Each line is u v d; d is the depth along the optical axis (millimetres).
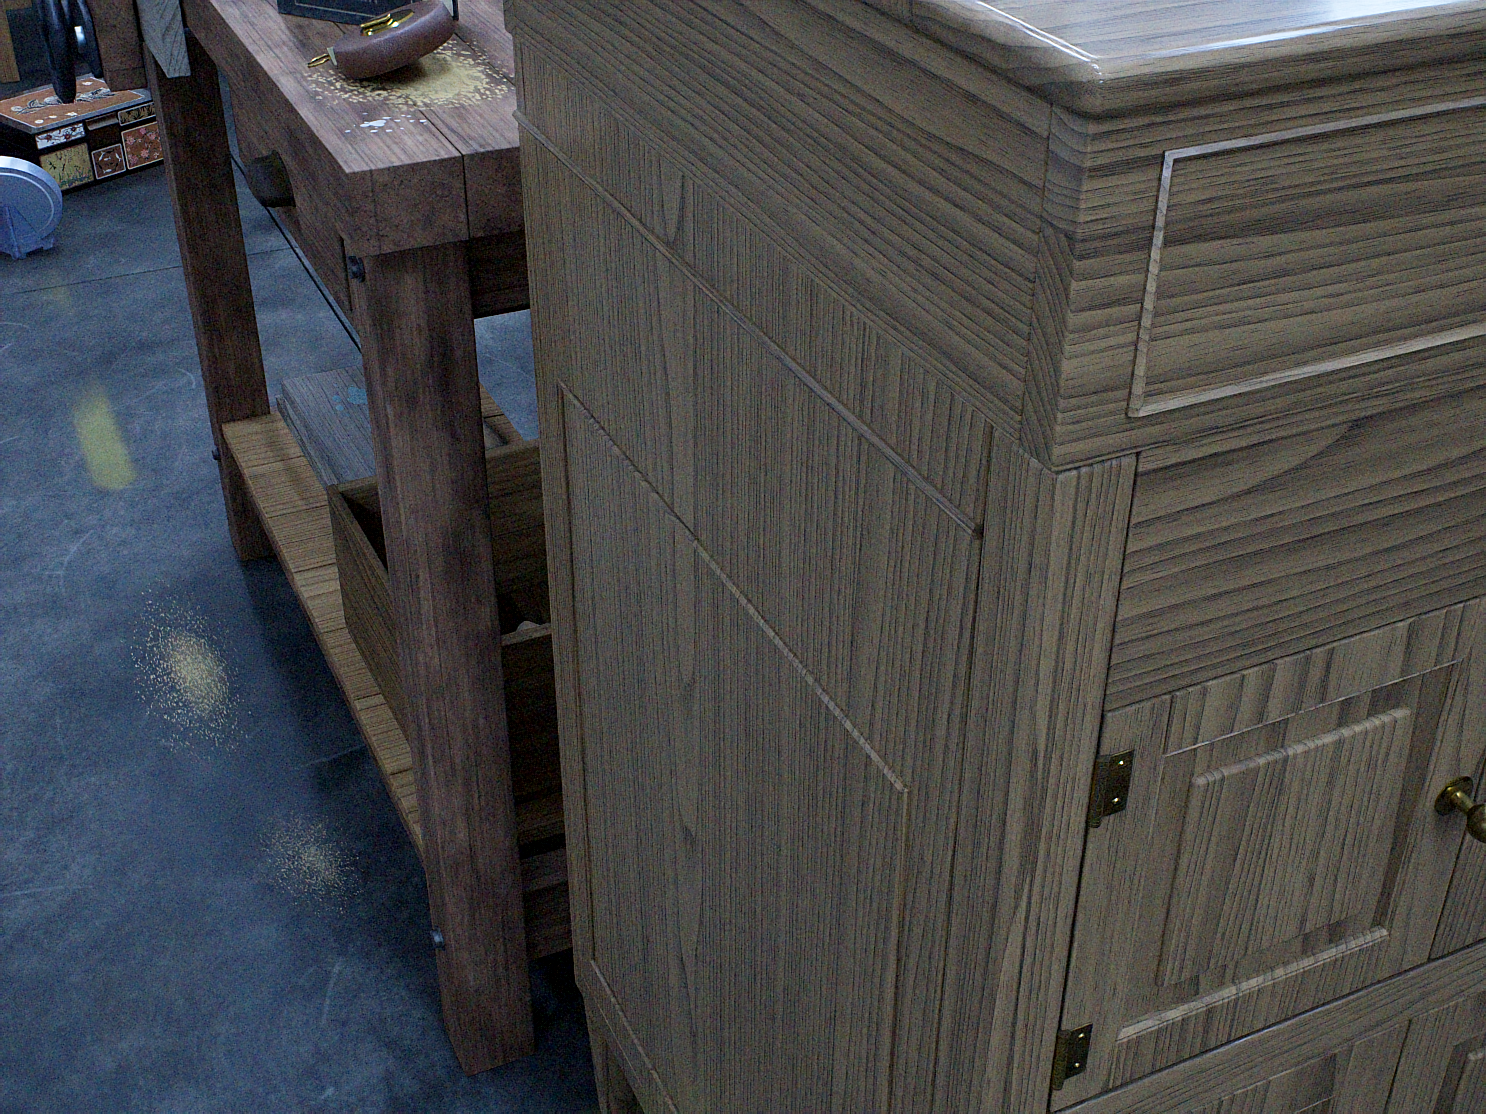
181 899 1742
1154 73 504
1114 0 547
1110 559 612
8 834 1820
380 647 1628
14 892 1749
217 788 1882
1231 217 554
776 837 896
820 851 846
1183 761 698
